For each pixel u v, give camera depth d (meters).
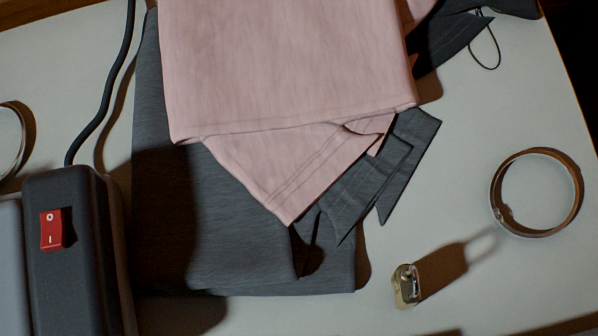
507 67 0.416
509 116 0.404
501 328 0.360
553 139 0.397
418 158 0.395
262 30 0.406
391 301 0.370
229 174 0.392
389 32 0.398
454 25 0.426
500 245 0.377
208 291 0.367
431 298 0.369
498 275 0.371
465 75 0.416
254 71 0.399
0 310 0.309
